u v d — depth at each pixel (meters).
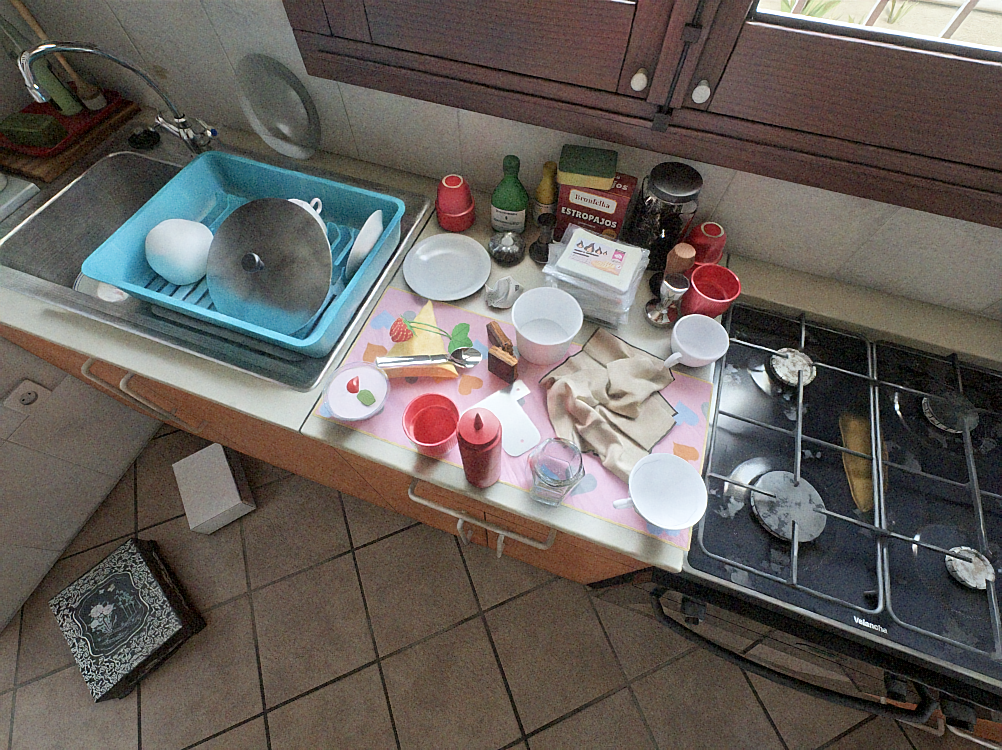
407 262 0.825
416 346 0.715
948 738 1.221
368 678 1.281
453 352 0.729
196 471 1.460
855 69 0.554
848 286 0.827
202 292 0.803
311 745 1.208
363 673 1.286
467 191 0.835
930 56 0.521
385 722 1.232
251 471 1.570
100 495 1.502
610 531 0.616
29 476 1.274
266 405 0.705
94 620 1.255
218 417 0.983
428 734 1.220
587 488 0.643
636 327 0.780
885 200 0.669
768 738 1.220
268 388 0.719
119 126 1.043
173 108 0.900
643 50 0.614
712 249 0.771
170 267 0.771
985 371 0.743
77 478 1.409
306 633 1.334
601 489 0.643
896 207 0.694
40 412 1.251
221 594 1.383
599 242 0.739
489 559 1.435
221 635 1.330
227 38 0.853
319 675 1.284
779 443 0.705
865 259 0.784
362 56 0.764
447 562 1.430
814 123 0.618
